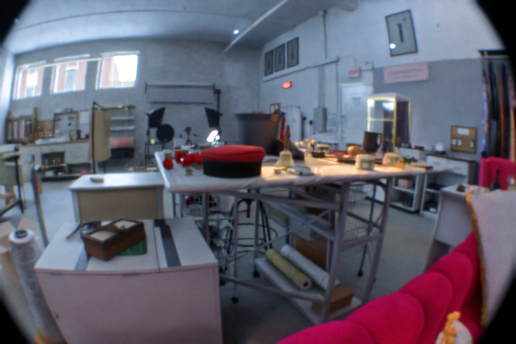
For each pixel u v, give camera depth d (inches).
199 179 28.46
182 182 26.59
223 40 313.77
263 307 58.80
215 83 327.43
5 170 97.31
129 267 29.38
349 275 72.65
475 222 30.00
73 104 257.29
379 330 18.41
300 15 224.43
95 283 27.10
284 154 38.60
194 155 39.00
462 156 107.36
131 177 59.16
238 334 48.31
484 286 23.76
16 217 91.98
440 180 122.73
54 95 242.73
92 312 27.11
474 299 28.67
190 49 306.14
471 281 27.28
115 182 52.66
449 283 23.72
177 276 31.59
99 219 49.60
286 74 281.74
